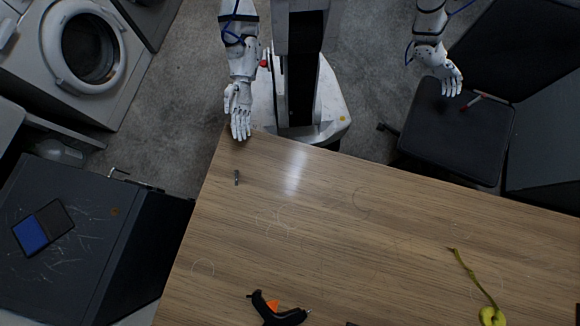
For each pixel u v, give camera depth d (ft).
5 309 2.331
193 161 5.218
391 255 2.479
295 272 2.442
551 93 4.381
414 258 2.473
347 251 2.488
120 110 5.243
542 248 2.495
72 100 4.162
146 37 5.296
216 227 2.542
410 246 2.499
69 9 3.592
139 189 2.504
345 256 2.477
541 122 4.416
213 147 5.290
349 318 2.347
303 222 2.554
